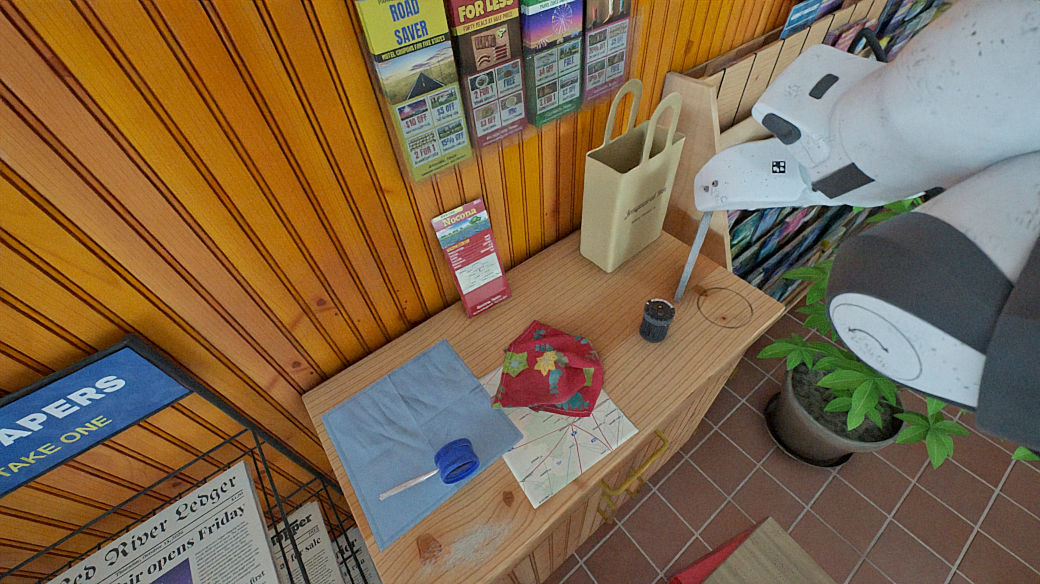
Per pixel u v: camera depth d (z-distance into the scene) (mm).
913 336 196
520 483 618
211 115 447
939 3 1445
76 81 374
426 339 804
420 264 763
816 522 1220
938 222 199
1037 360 158
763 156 355
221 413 682
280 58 457
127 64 387
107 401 522
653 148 834
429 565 558
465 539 575
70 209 421
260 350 658
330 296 684
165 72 406
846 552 1168
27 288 436
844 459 1309
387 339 829
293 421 799
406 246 718
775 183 352
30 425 483
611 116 719
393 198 647
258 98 465
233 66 435
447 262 761
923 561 1142
